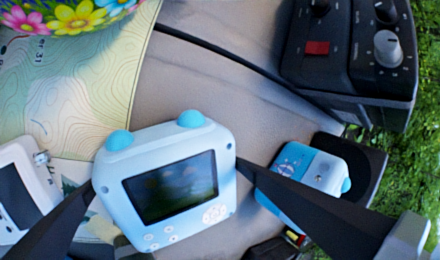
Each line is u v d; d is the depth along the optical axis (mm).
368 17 87
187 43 118
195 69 126
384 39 67
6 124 53
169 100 122
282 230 288
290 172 174
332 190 137
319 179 147
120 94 101
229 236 205
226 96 147
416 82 62
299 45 146
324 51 120
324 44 120
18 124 61
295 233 263
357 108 160
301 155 176
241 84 152
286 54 159
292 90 206
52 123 78
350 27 105
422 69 1197
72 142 89
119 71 96
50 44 63
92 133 97
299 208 60
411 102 82
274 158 205
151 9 93
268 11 144
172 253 163
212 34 124
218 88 141
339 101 168
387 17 67
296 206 62
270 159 201
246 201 200
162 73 114
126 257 100
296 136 219
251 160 184
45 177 73
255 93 164
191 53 121
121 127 107
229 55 145
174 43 112
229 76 143
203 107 139
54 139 81
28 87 61
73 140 90
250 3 132
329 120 267
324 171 150
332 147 213
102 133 101
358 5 93
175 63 117
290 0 155
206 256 195
